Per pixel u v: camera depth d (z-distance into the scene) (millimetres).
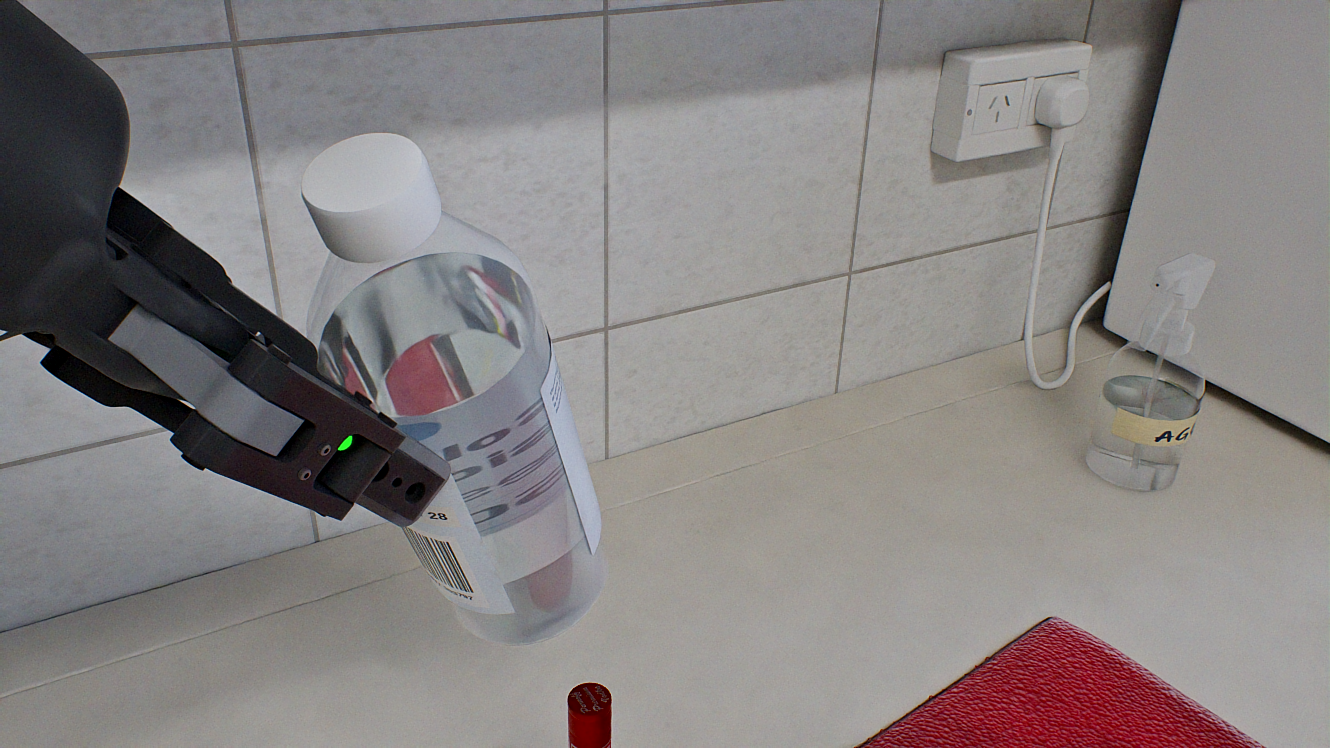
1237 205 787
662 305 721
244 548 645
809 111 710
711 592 633
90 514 589
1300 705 567
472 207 621
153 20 500
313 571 641
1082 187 882
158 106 517
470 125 599
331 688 560
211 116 531
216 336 228
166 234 232
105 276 205
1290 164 746
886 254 804
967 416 814
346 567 644
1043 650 584
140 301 209
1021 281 896
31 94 191
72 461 571
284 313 593
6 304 195
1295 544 687
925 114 762
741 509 705
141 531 608
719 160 692
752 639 600
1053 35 790
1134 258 875
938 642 601
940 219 816
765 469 746
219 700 552
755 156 705
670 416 768
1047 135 789
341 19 541
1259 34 745
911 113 755
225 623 600
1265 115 754
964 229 834
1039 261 816
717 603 625
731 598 629
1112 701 551
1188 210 822
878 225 787
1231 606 634
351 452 248
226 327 234
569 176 643
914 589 640
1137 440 712
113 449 579
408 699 555
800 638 601
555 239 658
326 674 569
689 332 743
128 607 610
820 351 815
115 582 614
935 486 733
